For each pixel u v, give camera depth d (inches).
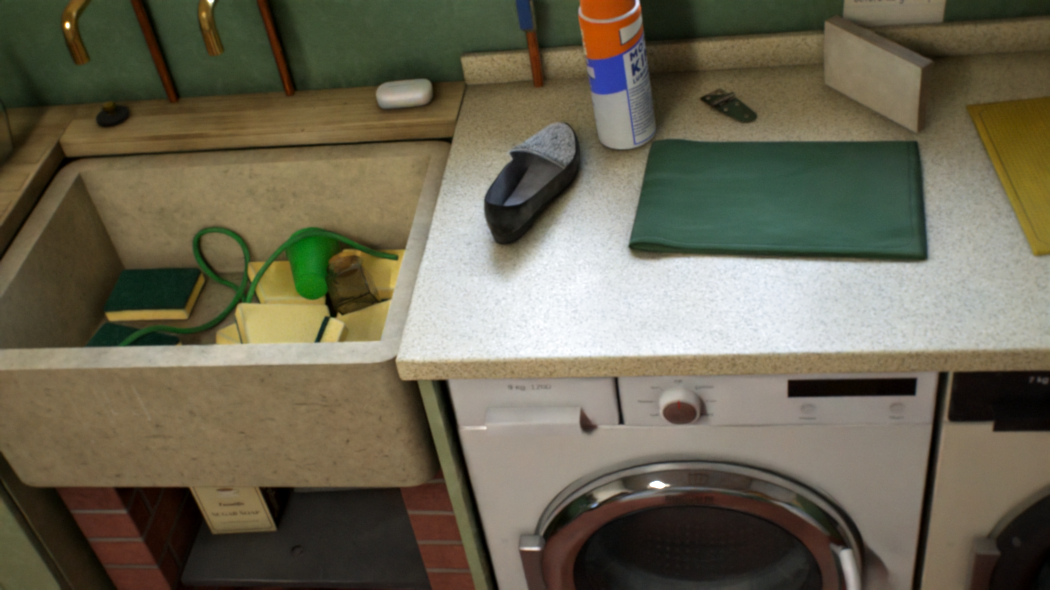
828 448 60.80
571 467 64.05
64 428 65.99
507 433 60.99
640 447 62.36
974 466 60.48
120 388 63.13
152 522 79.57
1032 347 52.46
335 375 60.56
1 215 71.27
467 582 77.26
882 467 61.30
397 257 74.71
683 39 71.59
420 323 59.12
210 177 75.40
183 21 74.87
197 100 78.09
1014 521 62.19
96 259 77.90
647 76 65.52
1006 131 63.72
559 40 72.78
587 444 62.67
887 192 61.12
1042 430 56.56
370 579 80.79
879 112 66.62
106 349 63.14
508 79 74.24
